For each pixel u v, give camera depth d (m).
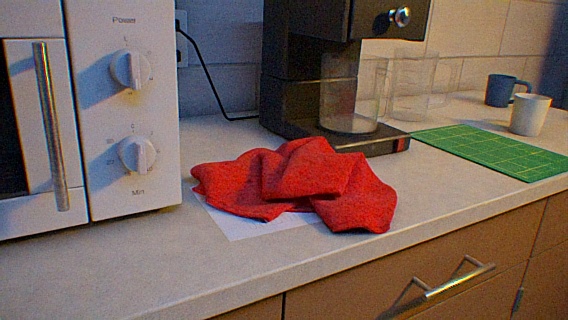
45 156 0.448
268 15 0.860
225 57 1.003
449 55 1.427
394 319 0.660
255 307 0.487
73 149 0.461
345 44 0.897
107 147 0.480
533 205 0.789
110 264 0.450
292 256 0.485
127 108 0.477
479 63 1.530
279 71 0.857
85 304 0.391
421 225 0.578
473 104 1.314
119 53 0.441
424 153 0.849
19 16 0.395
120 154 0.476
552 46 1.757
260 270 0.456
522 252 0.835
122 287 0.417
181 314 0.410
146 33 0.461
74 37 0.425
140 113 0.487
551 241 0.897
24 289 0.405
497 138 0.967
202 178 0.619
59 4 0.409
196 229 0.528
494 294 0.831
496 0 1.462
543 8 1.630
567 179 0.789
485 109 1.258
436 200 0.646
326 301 0.553
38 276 0.424
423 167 0.775
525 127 1.000
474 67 1.522
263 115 0.941
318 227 0.550
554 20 1.700
